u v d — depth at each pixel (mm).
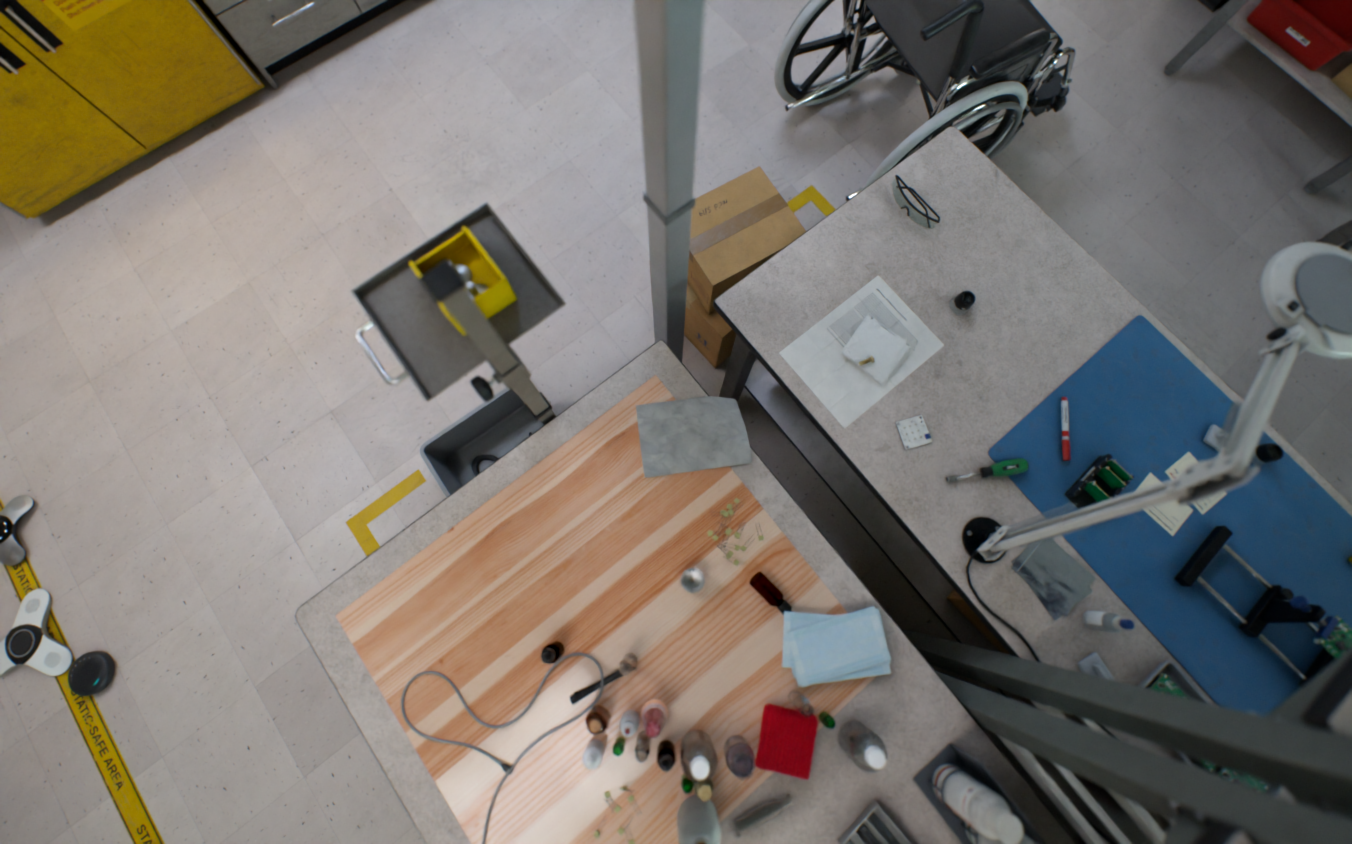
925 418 1309
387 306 1020
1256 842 582
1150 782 715
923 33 1515
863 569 2004
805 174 2418
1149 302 2284
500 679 1155
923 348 1353
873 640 1155
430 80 2521
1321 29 2203
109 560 1979
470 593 1198
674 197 961
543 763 1117
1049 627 1194
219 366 2167
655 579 1210
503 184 2388
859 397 1320
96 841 1758
